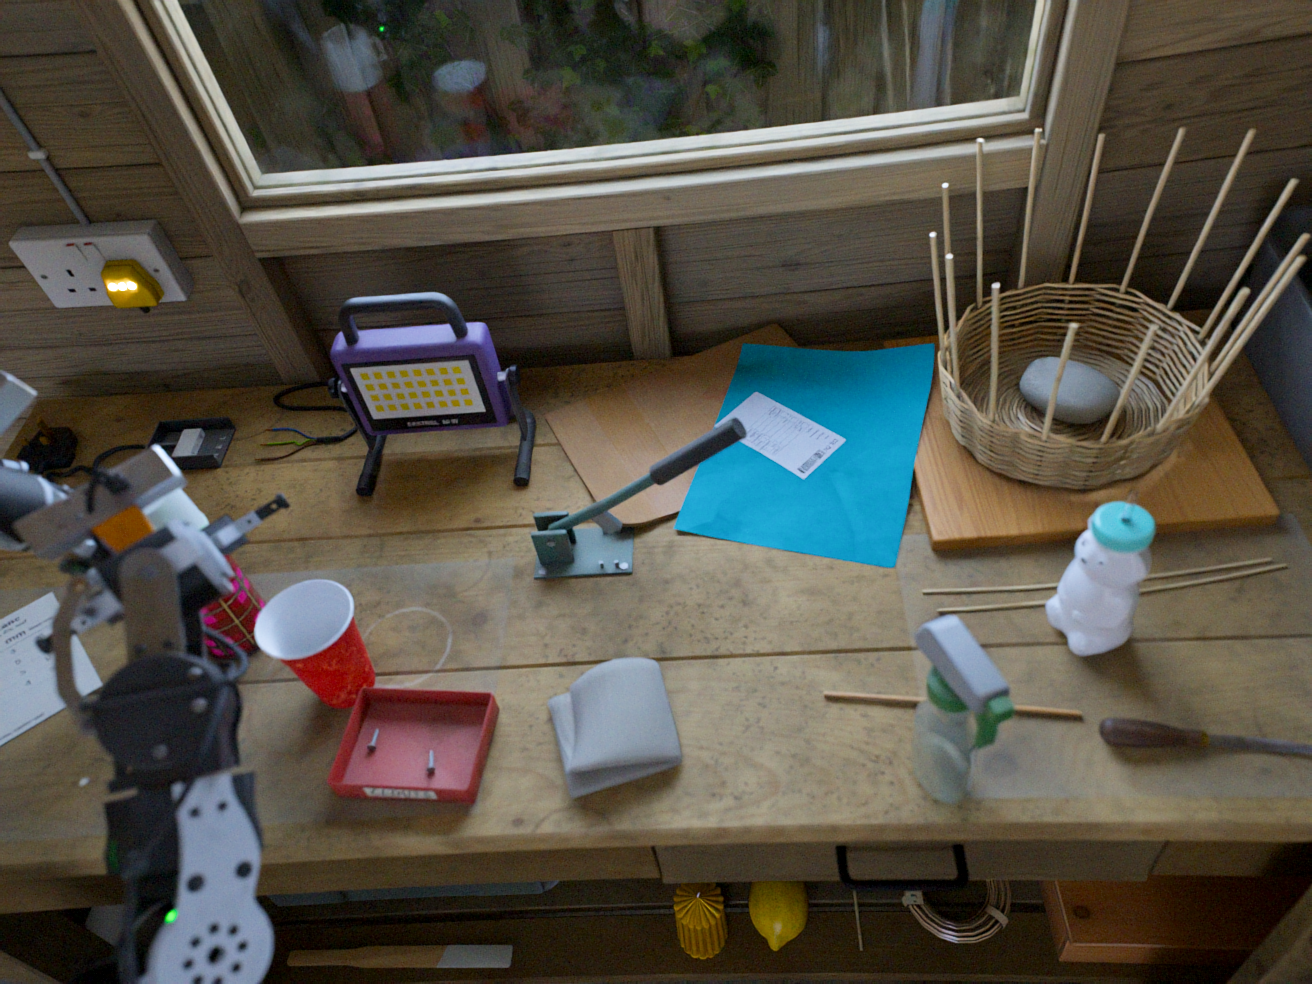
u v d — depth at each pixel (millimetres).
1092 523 797
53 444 1189
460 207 1061
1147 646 884
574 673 930
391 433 1097
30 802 914
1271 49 986
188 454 1167
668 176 1050
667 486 1062
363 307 985
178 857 584
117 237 1119
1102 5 909
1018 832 805
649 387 1166
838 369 1142
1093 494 973
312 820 868
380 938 1413
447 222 1074
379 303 983
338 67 1818
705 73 1795
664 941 1364
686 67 1790
